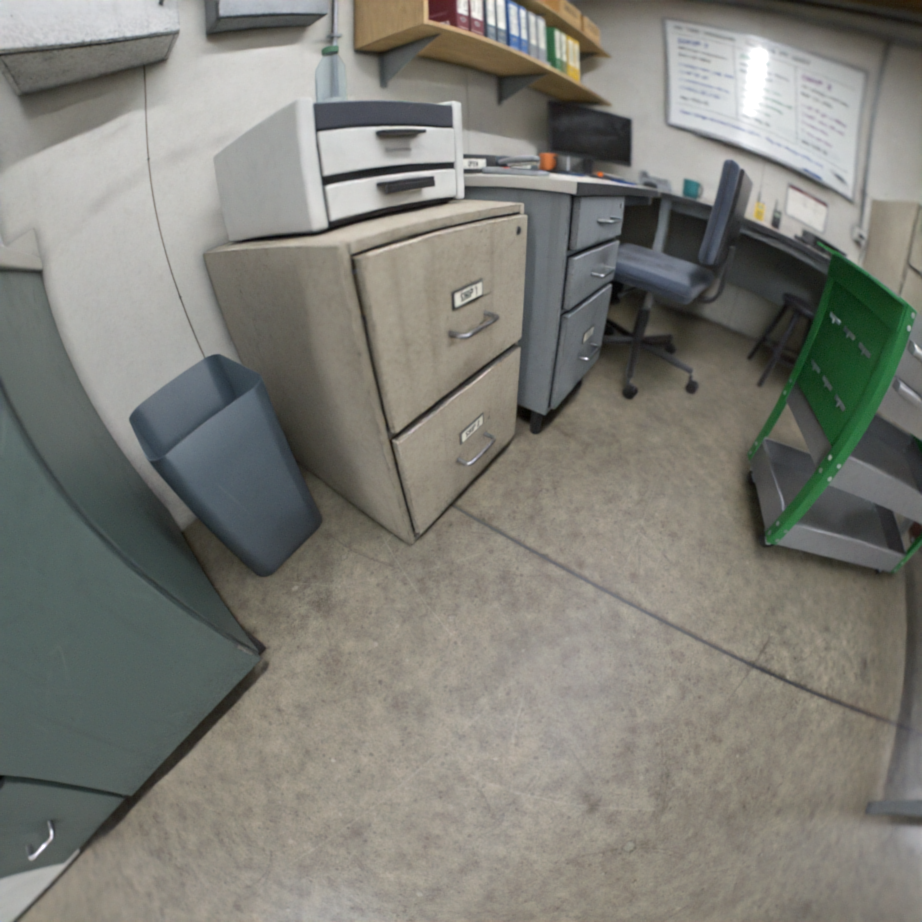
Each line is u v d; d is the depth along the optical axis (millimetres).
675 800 417
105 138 188
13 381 127
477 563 826
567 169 1759
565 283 776
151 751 333
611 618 716
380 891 308
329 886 297
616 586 768
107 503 338
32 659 133
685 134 1182
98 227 335
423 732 567
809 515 769
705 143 1149
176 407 666
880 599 579
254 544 711
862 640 520
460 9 401
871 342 367
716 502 918
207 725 517
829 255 925
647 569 792
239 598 747
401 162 473
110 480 411
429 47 578
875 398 372
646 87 1069
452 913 276
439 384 641
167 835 251
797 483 856
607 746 528
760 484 836
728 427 1152
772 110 669
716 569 772
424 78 754
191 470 514
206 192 534
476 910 283
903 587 562
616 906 247
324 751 525
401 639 700
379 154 433
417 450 673
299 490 780
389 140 428
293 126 309
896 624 488
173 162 404
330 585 785
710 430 1140
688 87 907
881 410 380
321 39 405
